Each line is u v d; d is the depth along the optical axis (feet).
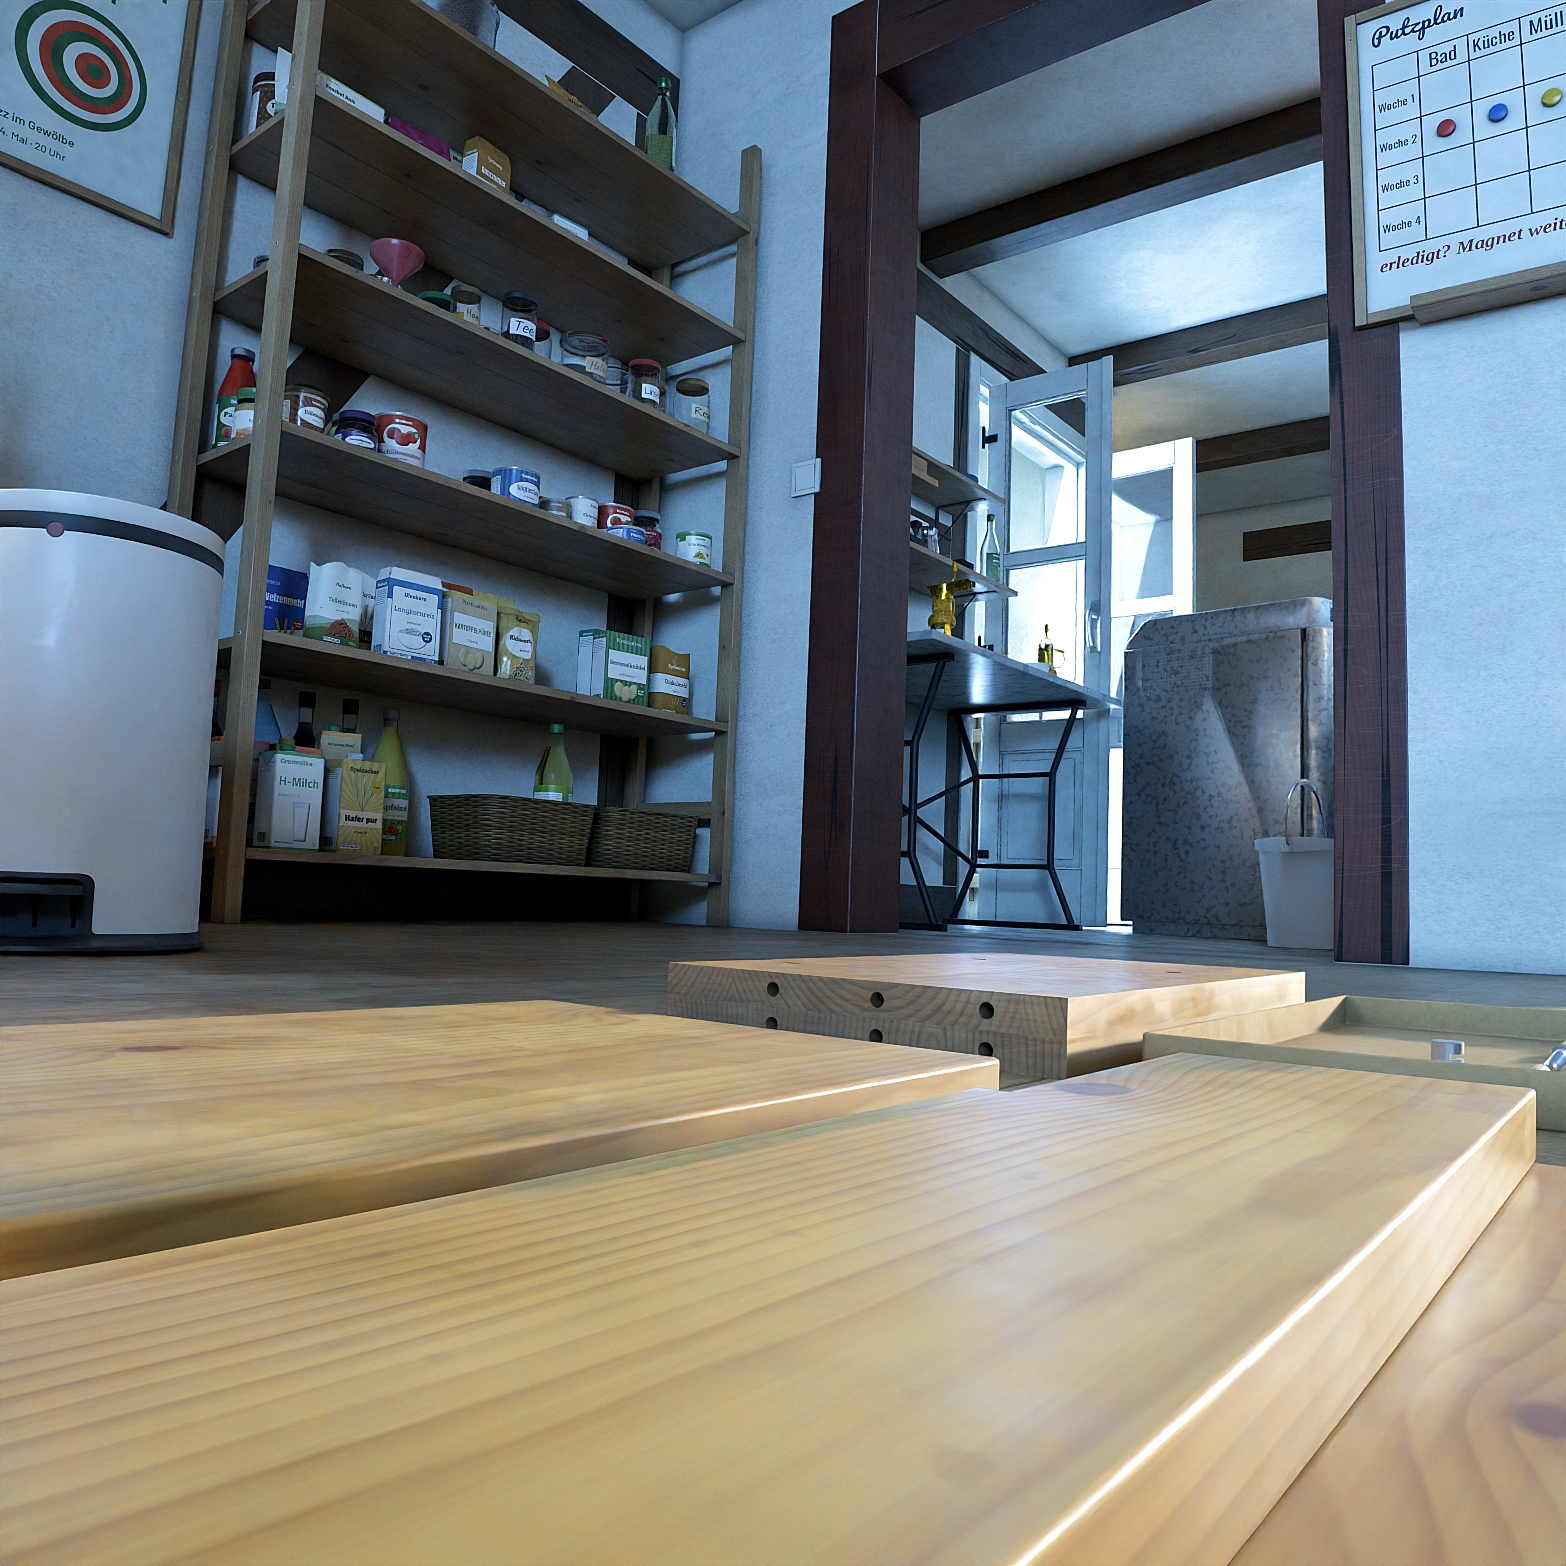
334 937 5.217
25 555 3.581
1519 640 6.160
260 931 5.445
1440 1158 0.657
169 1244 0.695
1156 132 11.764
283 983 2.936
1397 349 6.659
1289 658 11.094
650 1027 1.677
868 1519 0.255
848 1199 0.532
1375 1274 0.486
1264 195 12.726
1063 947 7.521
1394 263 6.674
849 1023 1.954
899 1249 0.458
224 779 6.194
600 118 9.819
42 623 3.574
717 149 10.221
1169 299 15.092
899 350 9.350
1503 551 6.243
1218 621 11.680
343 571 6.802
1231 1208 0.536
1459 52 6.540
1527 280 6.052
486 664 7.768
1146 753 12.056
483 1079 1.174
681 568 8.916
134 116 6.810
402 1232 0.452
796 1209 0.511
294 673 7.290
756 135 9.947
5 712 3.533
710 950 5.481
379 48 7.485
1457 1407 0.460
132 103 6.800
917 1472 0.277
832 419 9.143
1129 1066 1.007
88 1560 0.222
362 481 7.187
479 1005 1.874
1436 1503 0.382
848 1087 1.241
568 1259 0.429
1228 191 12.694
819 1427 0.300
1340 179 6.934
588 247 8.176
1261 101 11.196
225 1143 0.841
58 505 3.613
